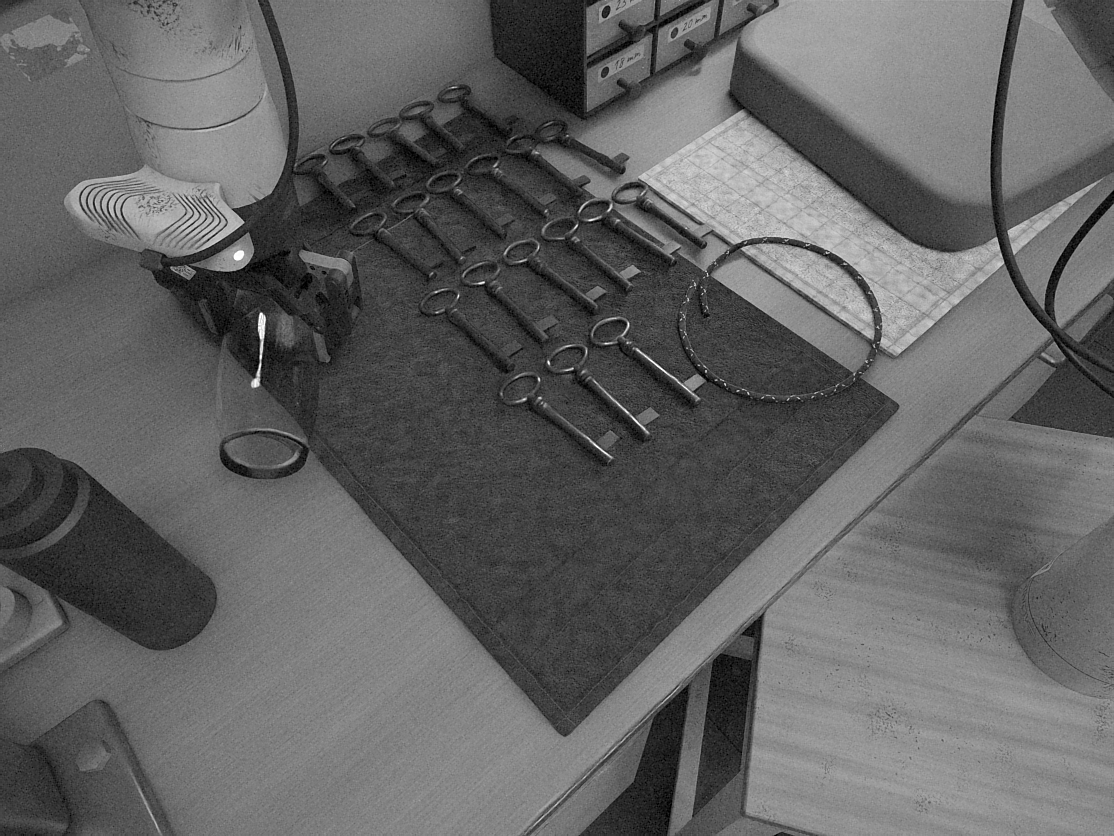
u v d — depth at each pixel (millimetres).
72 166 625
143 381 609
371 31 719
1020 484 613
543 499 534
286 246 466
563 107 777
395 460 556
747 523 518
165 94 360
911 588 571
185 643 494
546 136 754
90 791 434
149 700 475
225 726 465
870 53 703
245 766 453
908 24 725
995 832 485
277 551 526
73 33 569
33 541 363
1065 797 495
